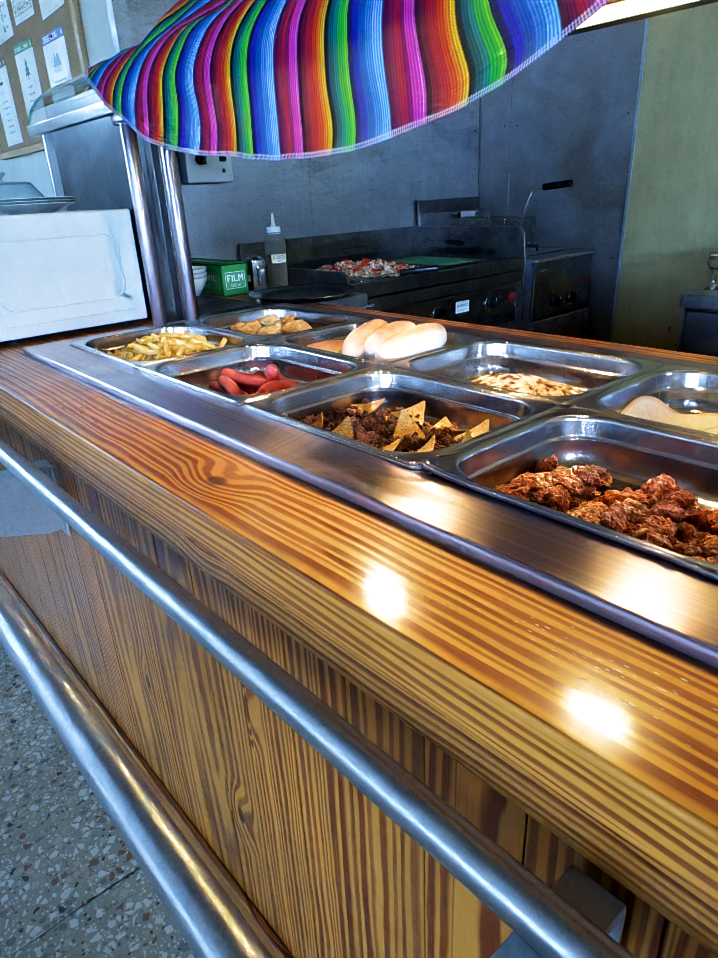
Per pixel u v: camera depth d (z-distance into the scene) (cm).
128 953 111.6
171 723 103.5
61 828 134.6
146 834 39.7
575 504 65.9
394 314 154.3
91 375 108.5
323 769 65.6
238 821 92.4
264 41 68.6
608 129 254.9
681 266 249.9
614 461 75.2
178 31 85.9
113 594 106.3
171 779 114.6
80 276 146.5
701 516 58.1
